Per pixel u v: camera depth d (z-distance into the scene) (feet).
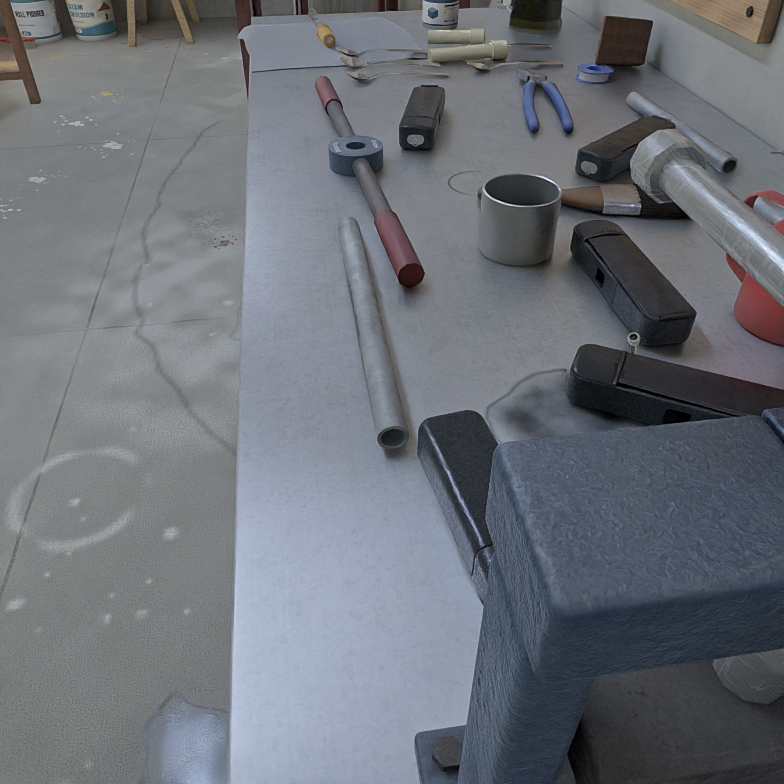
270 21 4.482
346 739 1.053
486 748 0.567
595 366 1.577
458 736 1.011
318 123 3.057
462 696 1.103
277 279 2.064
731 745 0.539
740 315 1.861
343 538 1.340
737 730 0.548
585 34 4.201
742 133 2.949
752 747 0.538
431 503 1.406
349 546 1.326
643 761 0.531
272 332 1.859
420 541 1.334
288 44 4.044
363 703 1.095
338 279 2.062
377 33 4.225
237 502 1.411
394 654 1.158
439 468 1.350
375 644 1.171
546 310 1.933
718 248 2.195
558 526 0.396
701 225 0.565
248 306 1.955
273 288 2.026
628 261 1.935
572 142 2.876
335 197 2.487
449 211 2.398
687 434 0.453
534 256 2.094
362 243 2.122
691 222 2.330
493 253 2.115
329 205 2.438
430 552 1.314
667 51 3.602
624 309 1.843
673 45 3.541
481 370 1.731
